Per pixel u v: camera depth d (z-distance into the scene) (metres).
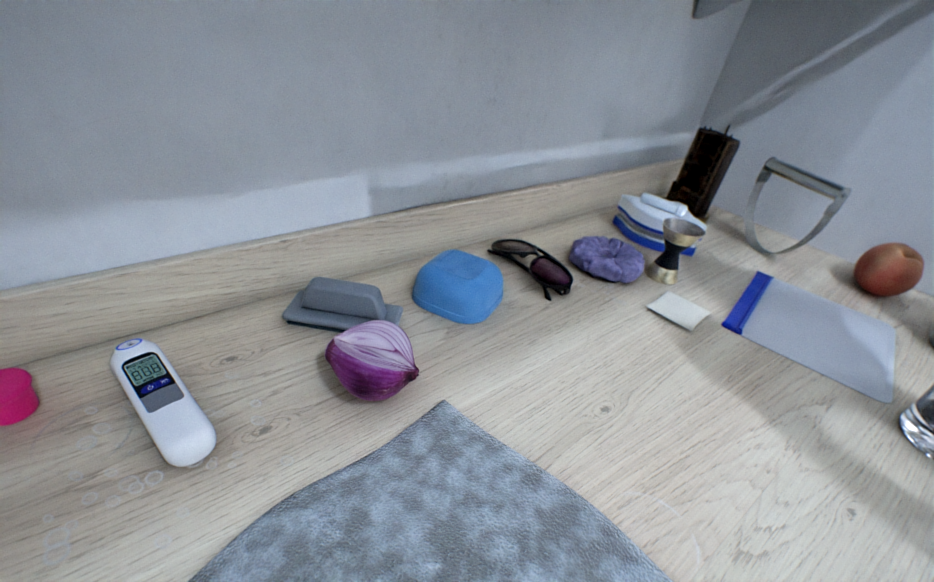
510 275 0.588
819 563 0.310
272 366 0.408
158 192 0.382
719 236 0.779
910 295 0.676
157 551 0.270
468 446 0.355
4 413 0.319
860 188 0.721
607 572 0.286
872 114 0.683
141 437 0.332
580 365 0.458
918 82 0.630
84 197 0.351
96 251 0.378
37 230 0.344
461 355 0.450
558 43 0.559
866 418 0.439
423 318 0.493
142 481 0.305
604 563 0.291
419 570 0.276
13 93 0.294
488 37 0.494
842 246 0.763
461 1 0.452
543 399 0.413
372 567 0.274
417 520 0.302
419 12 0.432
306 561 0.271
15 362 0.370
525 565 0.285
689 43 0.724
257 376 0.396
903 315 0.622
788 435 0.409
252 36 0.361
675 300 0.567
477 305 0.483
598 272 0.592
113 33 0.309
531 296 0.553
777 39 0.750
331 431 0.358
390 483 0.321
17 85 0.293
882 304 0.641
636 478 0.353
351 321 0.450
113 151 0.347
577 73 0.609
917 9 0.604
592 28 0.579
